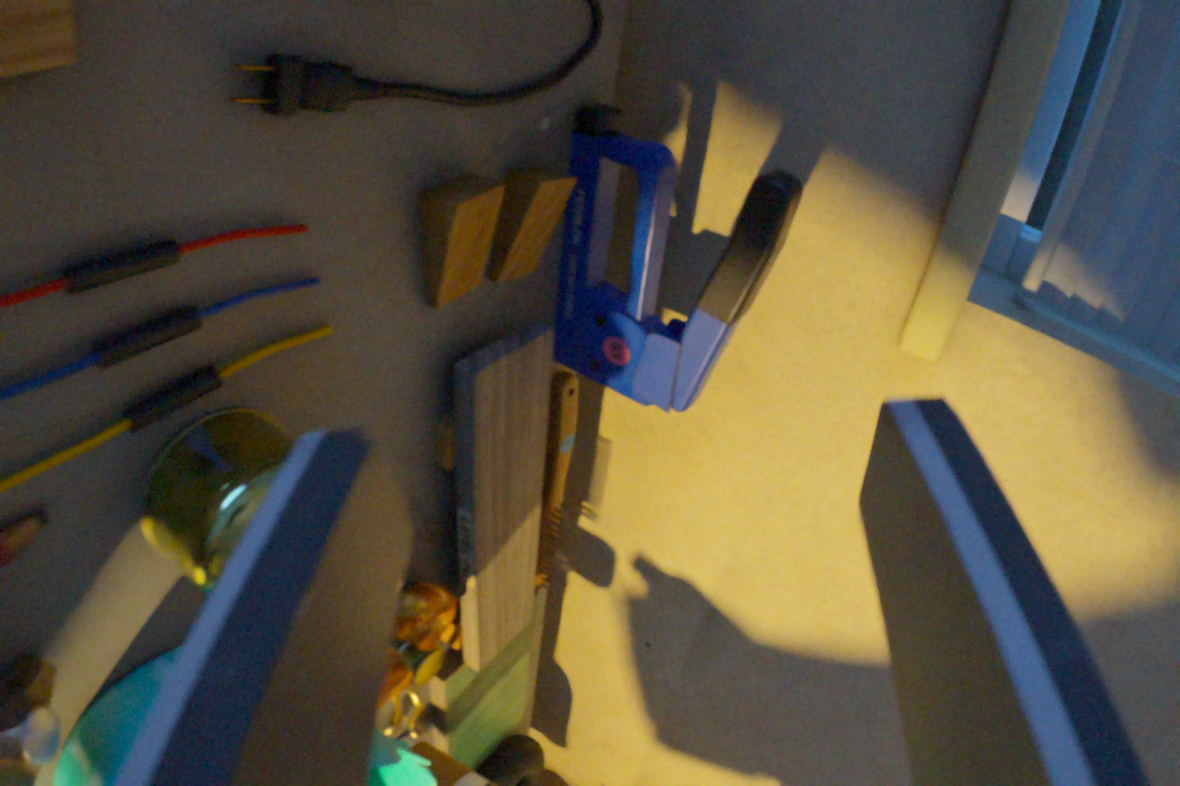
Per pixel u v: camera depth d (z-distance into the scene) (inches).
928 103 15.05
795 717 27.23
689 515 25.71
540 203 15.34
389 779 14.88
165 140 8.37
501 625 22.62
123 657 11.15
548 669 36.84
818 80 16.37
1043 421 16.62
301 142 10.40
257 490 10.14
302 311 12.04
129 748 10.14
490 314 17.22
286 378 12.37
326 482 2.80
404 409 15.89
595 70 16.27
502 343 16.98
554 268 18.83
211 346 10.60
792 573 24.02
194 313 9.73
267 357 11.77
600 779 39.74
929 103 15.03
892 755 24.95
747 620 26.35
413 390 15.88
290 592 2.35
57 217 7.46
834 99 16.36
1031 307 17.21
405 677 18.86
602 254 18.80
